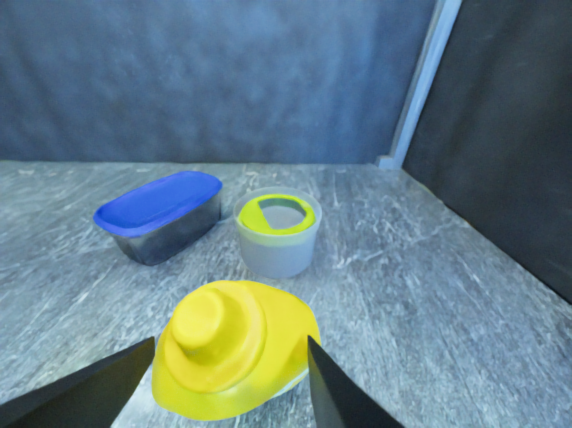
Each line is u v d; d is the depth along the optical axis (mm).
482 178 490
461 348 287
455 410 235
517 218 419
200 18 539
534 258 396
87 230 441
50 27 526
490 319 322
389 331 300
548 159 372
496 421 230
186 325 72
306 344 112
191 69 593
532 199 395
